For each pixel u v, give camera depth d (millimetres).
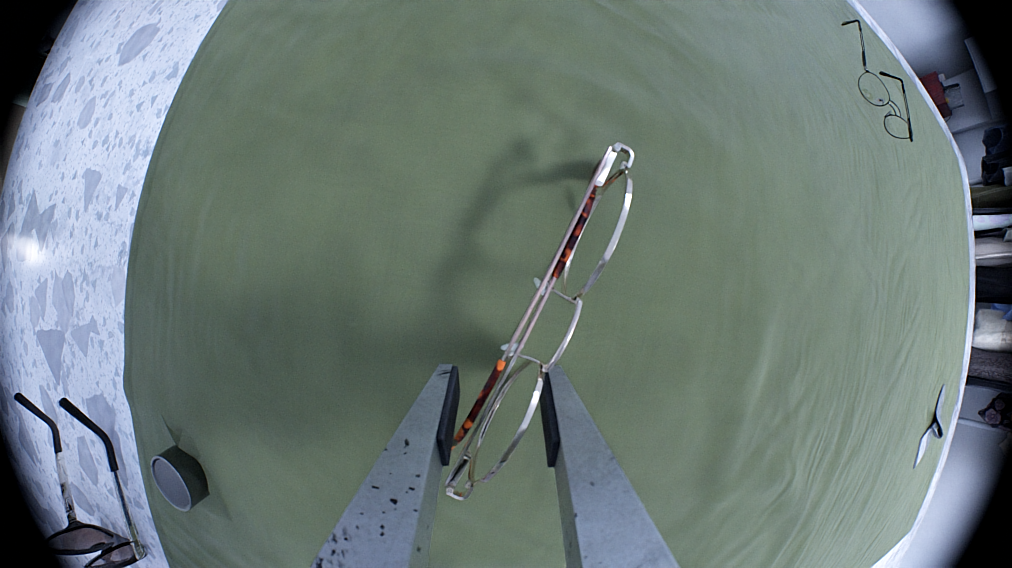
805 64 150
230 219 111
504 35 124
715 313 134
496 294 124
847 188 151
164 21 98
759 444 139
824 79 153
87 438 91
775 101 142
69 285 91
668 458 132
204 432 105
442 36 121
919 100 202
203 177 109
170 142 104
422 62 120
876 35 185
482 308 123
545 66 123
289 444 114
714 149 133
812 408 145
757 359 132
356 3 116
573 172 127
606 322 128
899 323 166
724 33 139
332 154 117
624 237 129
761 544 144
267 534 111
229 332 111
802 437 145
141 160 102
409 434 72
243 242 112
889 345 163
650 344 130
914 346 175
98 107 91
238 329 112
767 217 138
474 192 123
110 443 94
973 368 294
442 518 121
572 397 87
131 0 88
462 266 122
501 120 124
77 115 87
